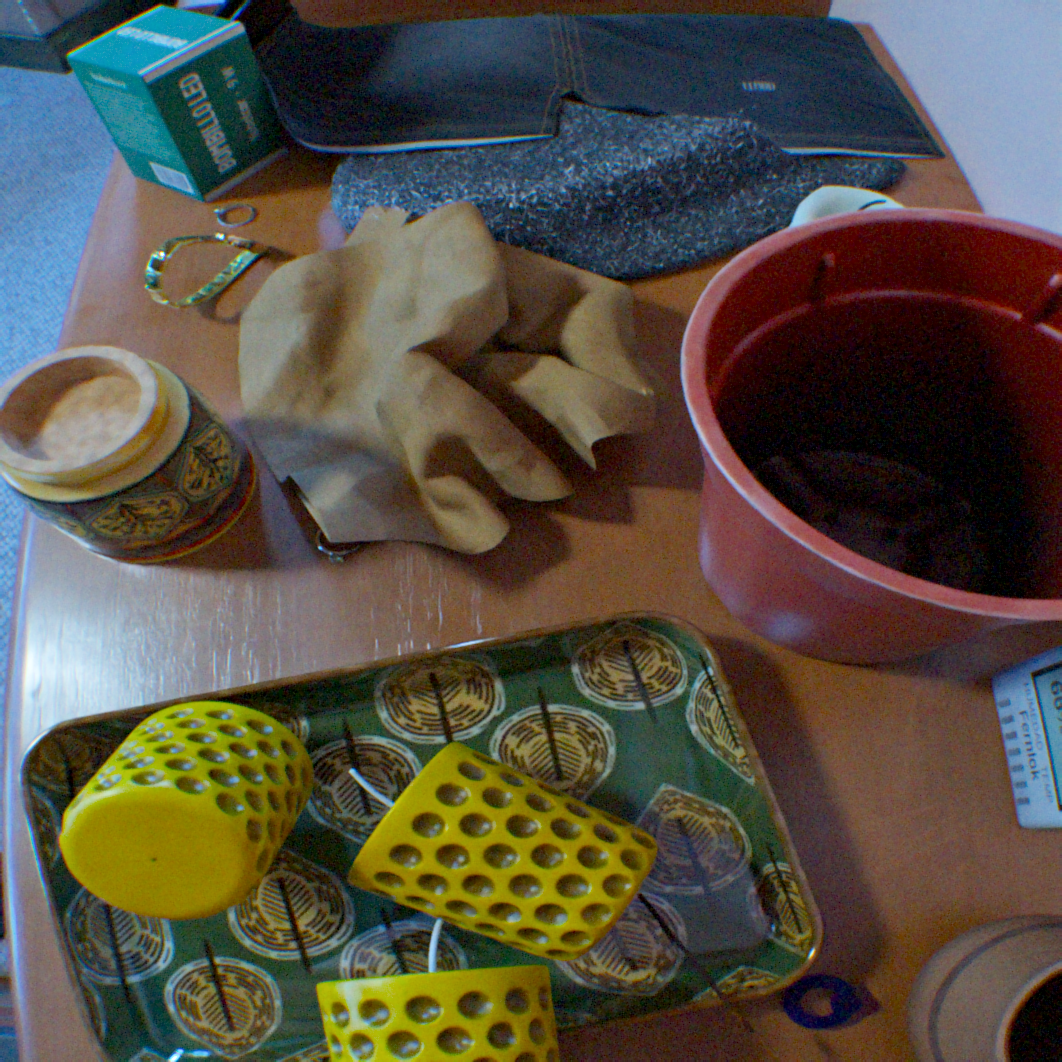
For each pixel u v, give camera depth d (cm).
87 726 34.3
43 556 39.4
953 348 32.3
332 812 35.5
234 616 38.4
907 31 48.8
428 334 35.4
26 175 149.3
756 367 31.2
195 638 38.1
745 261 25.6
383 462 40.3
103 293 44.6
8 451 31.5
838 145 47.6
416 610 38.5
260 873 27.5
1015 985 26.4
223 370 42.7
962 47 43.1
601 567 39.1
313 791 35.8
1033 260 27.2
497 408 39.6
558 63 49.1
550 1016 27.1
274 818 29.1
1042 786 33.0
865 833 35.3
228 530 39.8
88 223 143.6
